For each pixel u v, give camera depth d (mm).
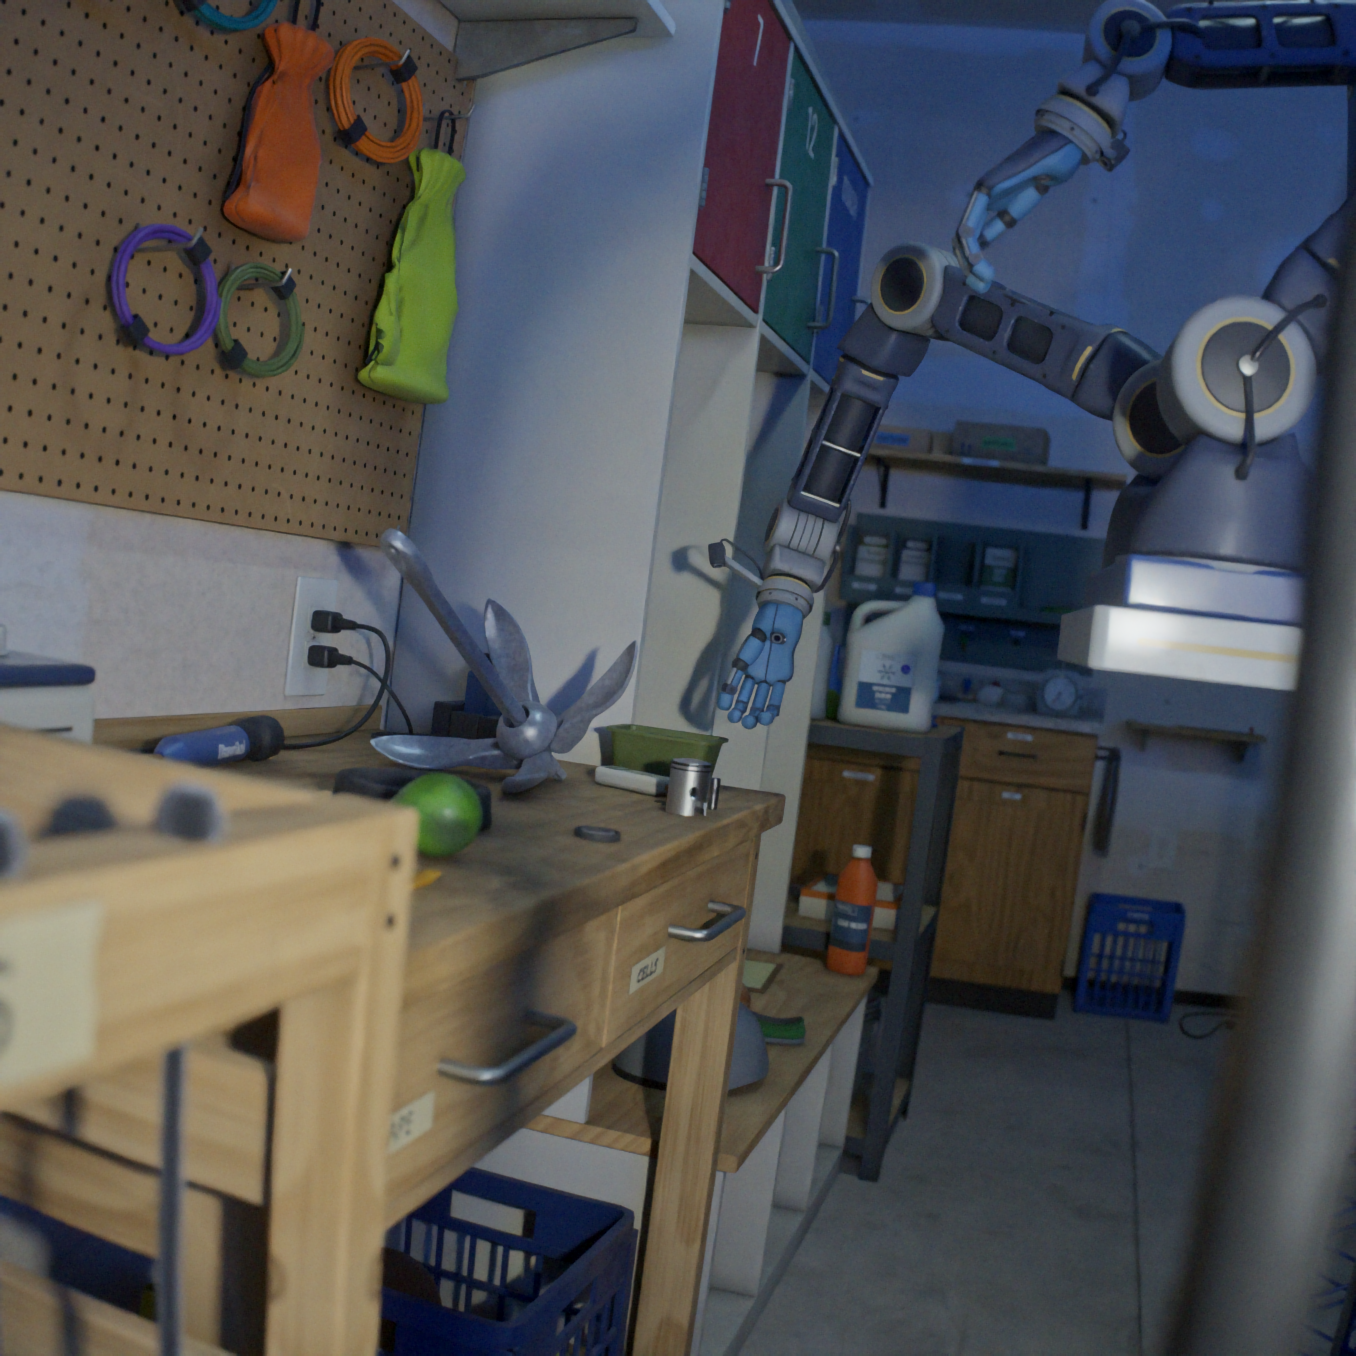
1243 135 4582
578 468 1777
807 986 2569
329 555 1654
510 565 1793
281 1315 570
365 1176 579
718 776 2487
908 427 4589
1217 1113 250
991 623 4712
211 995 459
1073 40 4749
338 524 1623
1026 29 4786
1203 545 1045
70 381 1148
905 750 2804
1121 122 1125
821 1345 2033
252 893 481
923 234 4852
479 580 1803
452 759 1480
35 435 1113
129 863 416
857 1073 2989
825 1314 2145
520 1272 1741
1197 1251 245
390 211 1645
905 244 1580
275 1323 571
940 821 3229
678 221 1763
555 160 1810
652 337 1763
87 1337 616
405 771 1220
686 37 1775
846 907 2699
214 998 460
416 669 1819
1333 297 251
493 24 1740
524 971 975
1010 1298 2243
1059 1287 2295
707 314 2063
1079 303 4704
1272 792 252
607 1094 1856
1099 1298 2251
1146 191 4662
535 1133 1745
